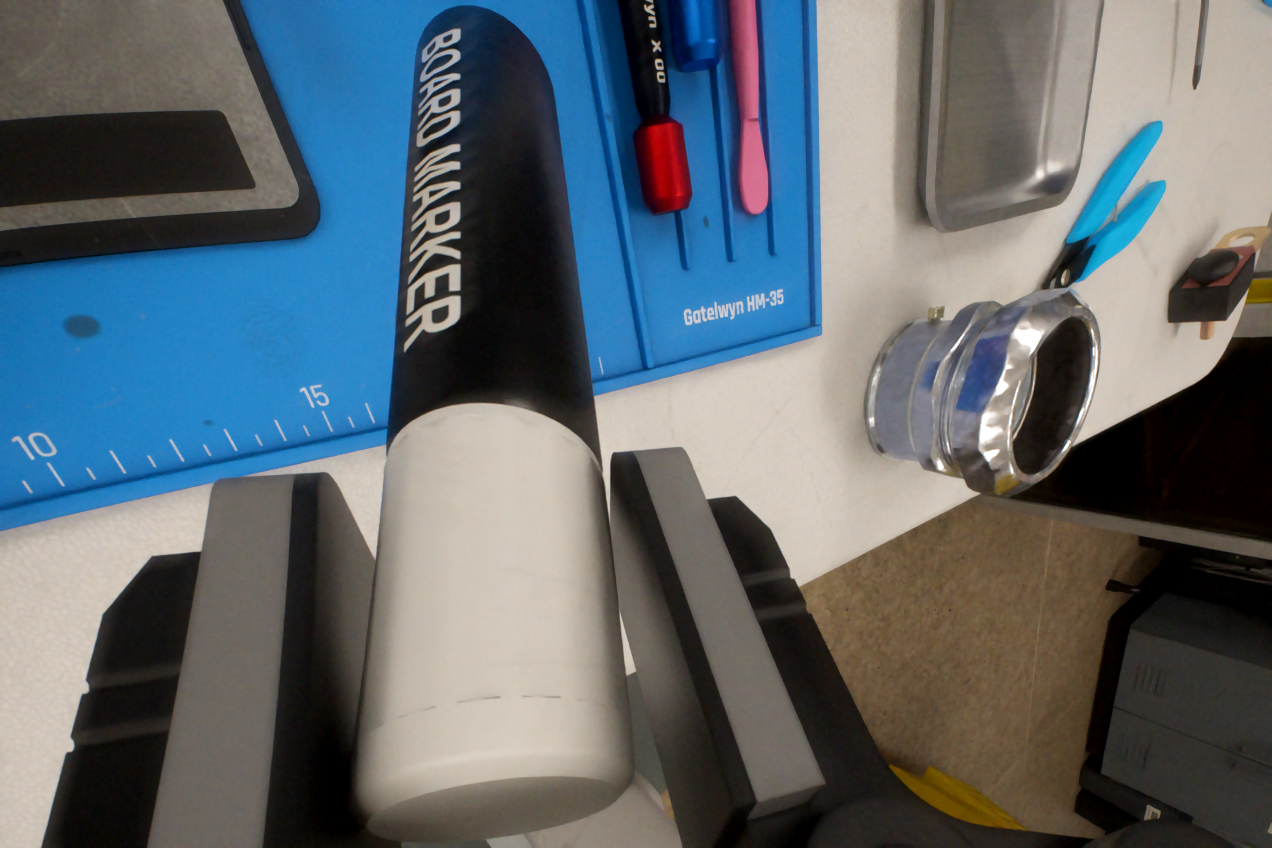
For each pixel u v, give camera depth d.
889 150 0.249
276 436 0.155
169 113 0.128
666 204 0.183
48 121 0.119
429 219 0.066
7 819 0.150
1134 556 2.492
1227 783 2.472
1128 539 2.386
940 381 0.254
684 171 0.181
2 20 0.111
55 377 0.131
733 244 0.212
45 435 0.132
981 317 0.255
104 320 0.132
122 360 0.136
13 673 0.143
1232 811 2.513
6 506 0.132
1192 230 0.435
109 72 0.122
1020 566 1.897
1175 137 0.381
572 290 0.071
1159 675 2.458
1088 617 2.409
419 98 0.082
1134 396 0.470
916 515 0.345
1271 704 2.214
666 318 0.208
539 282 0.065
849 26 0.221
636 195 0.190
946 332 0.258
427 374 0.055
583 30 0.169
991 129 0.279
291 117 0.140
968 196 0.282
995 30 0.262
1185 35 0.352
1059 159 0.303
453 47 0.084
